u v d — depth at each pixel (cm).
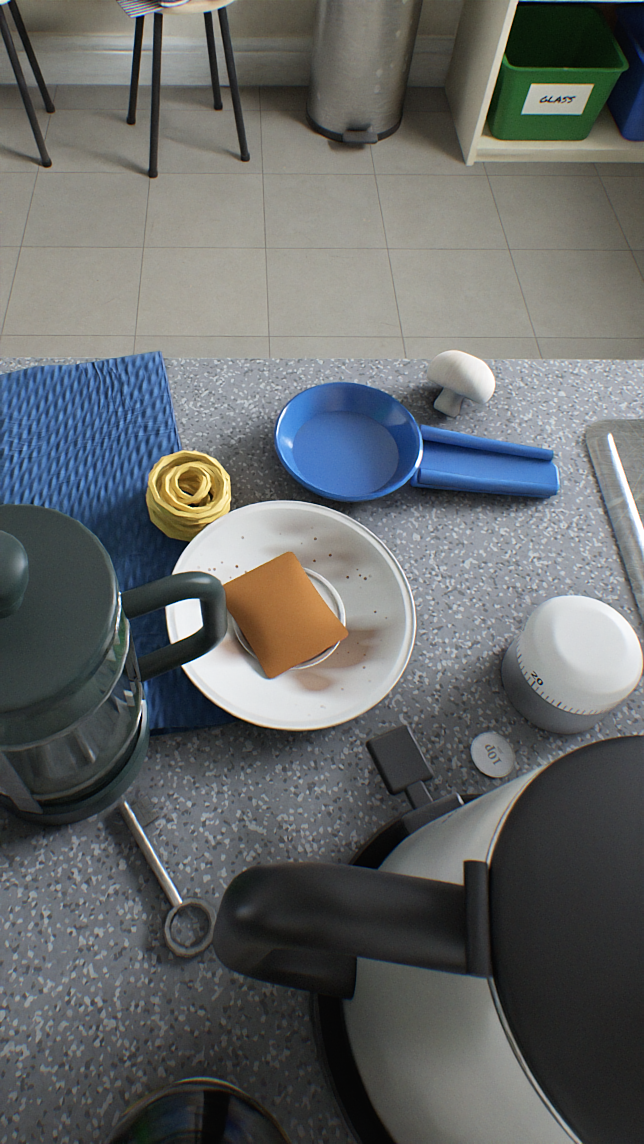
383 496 55.3
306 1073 38.6
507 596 53.2
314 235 213.5
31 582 34.4
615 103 235.0
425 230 215.1
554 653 44.5
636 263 208.4
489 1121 25.0
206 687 47.4
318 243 211.7
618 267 207.5
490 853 24.7
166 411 61.6
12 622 33.4
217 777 46.4
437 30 243.0
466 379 58.5
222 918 27.5
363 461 58.6
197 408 62.0
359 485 57.4
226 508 54.7
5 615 33.4
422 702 49.0
